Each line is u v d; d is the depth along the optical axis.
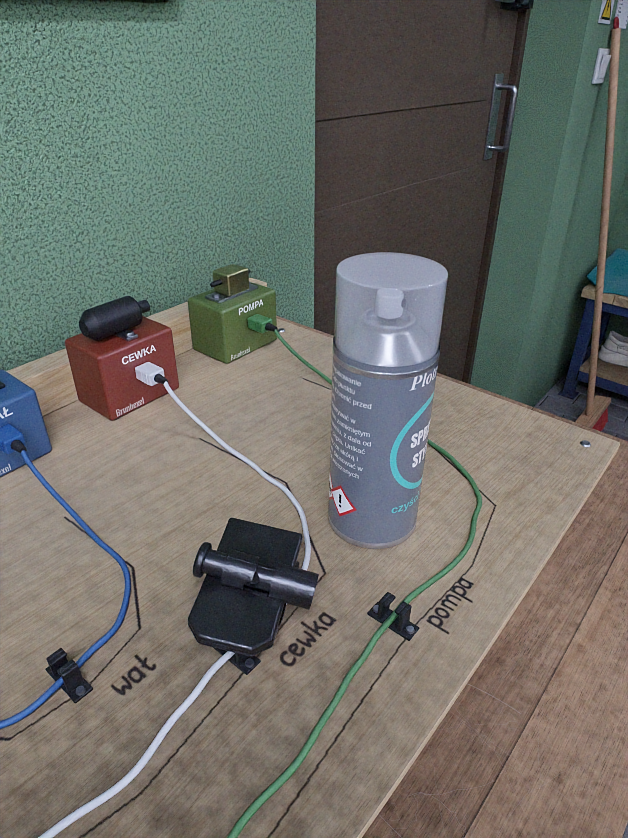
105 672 0.335
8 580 0.392
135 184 0.611
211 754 0.297
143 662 0.341
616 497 0.485
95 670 0.336
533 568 0.404
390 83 1.142
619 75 1.702
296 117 0.755
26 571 0.399
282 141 0.751
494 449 0.522
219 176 0.693
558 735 0.317
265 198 0.765
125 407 0.560
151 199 0.633
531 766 0.303
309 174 0.813
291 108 0.743
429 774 0.300
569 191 1.704
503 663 0.355
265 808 0.275
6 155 0.502
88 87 0.535
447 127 1.373
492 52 1.404
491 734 0.318
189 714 0.315
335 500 0.417
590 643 0.366
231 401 0.588
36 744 0.299
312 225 0.858
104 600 0.379
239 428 0.548
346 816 0.272
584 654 0.360
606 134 1.630
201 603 0.339
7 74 0.479
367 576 0.398
